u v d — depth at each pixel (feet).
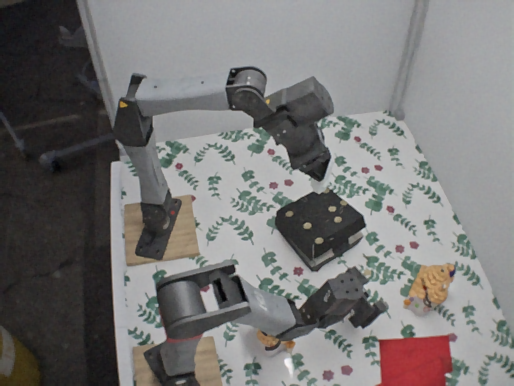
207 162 4.302
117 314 3.279
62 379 5.050
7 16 11.512
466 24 3.191
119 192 4.069
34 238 6.490
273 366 3.033
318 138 2.731
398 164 4.299
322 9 3.669
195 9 3.426
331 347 3.125
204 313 1.887
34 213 6.808
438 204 3.980
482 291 3.377
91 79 9.116
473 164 3.498
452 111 3.696
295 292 3.429
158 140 4.454
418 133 4.424
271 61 4.005
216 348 3.120
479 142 3.358
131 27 3.411
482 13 2.942
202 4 3.405
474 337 3.112
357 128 4.620
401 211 3.932
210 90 2.418
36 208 6.876
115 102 3.868
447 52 3.576
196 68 3.888
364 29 3.915
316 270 3.556
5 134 8.055
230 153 4.378
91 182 7.252
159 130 4.355
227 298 1.961
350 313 2.752
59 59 9.704
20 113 8.462
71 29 10.617
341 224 3.397
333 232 3.343
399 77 4.421
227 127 4.528
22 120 8.315
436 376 2.899
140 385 2.849
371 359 3.051
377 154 4.383
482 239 3.490
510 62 2.759
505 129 2.977
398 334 3.174
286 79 4.206
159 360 2.568
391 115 4.764
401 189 4.096
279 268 3.569
